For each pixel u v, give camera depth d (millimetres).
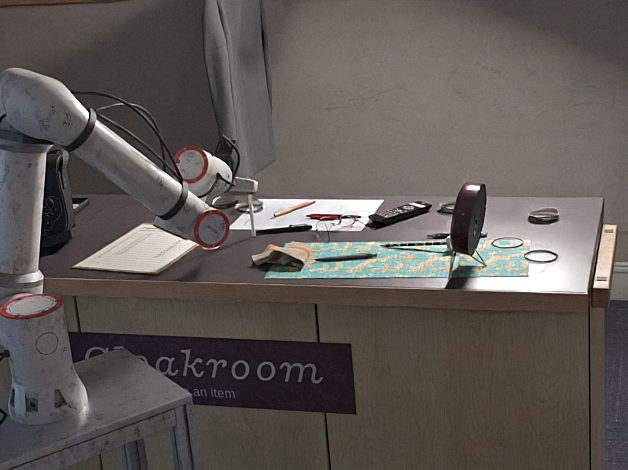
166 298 2544
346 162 4641
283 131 4671
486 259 2493
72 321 2686
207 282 2505
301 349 2541
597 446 2695
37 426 2185
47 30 4810
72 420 2197
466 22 4327
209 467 2716
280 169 4730
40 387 2186
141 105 4806
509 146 4438
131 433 2205
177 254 2676
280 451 2647
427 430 2525
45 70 4874
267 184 4768
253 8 4340
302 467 2645
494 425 2477
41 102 2110
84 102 4873
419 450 2547
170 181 2269
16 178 2228
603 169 4369
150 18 4667
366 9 4414
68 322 2690
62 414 2200
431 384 2486
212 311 2574
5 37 4874
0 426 2198
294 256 2537
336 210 2906
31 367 2172
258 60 4378
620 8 4161
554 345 2379
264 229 2780
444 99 4447
